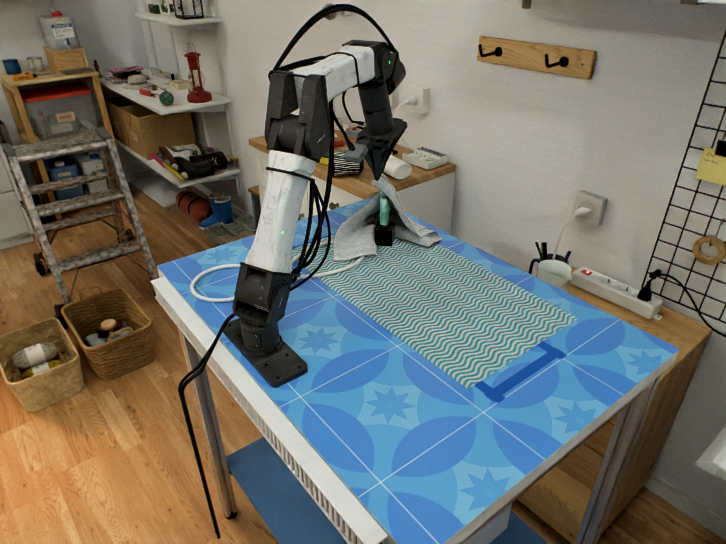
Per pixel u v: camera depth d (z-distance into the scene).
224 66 2.966
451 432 0.778
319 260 1.207
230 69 2.925
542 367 0.896
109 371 2.151
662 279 1.459
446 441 0.764
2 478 1.782
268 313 0.901
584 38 1.396
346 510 0.675
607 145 1.448
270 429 0.792
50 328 2.279
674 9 1.218
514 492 0.714
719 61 1.186
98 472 1.799
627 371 0.886
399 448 0.754
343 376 0.881
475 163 1.824
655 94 1.311
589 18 1.369
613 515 1.547
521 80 1.580
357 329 0.989
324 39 2.216
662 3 1.232
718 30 1.168
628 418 1.025
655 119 1.331
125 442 1.908
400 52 1.913
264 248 0.863
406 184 1.750
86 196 2.465
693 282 1.398
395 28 1.892
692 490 1.615
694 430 1.542
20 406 2.062
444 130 1.881
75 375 2.070
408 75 1.922
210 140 3.461
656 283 1.476
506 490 0.695
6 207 3.037
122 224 2.959
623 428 1.042
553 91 1.514
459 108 1.795
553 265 1.396
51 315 2.574
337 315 1.028
